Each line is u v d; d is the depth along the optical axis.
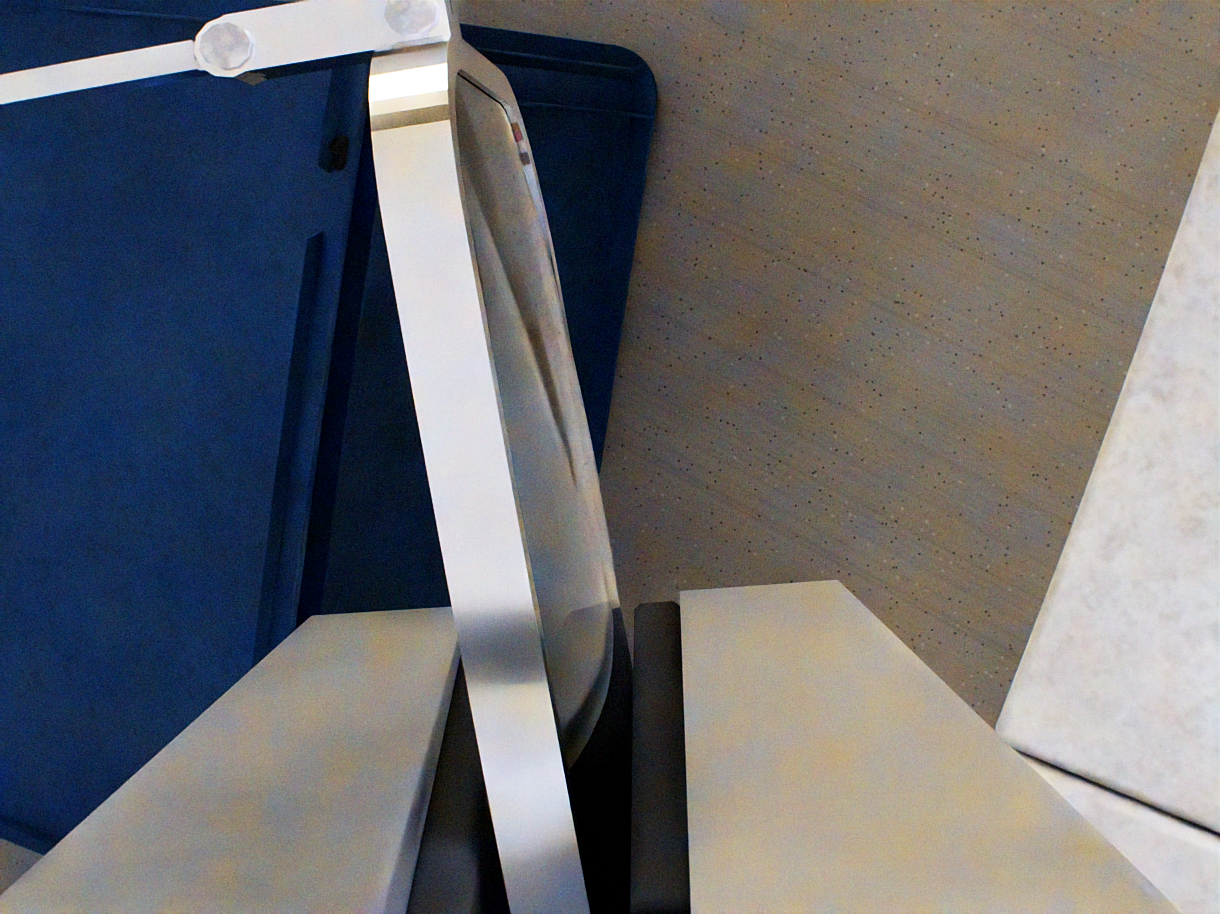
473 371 0.081
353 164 1.373
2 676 1.548
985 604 1.536
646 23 1.635
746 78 1.599
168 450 1.458
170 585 1.464
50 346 1.504
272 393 1.413
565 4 1.667
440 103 0.082
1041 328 1.504
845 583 1.586
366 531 1.488
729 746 0.087
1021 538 1.520
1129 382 0.380
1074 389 1.495
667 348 1.644
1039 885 0.071
